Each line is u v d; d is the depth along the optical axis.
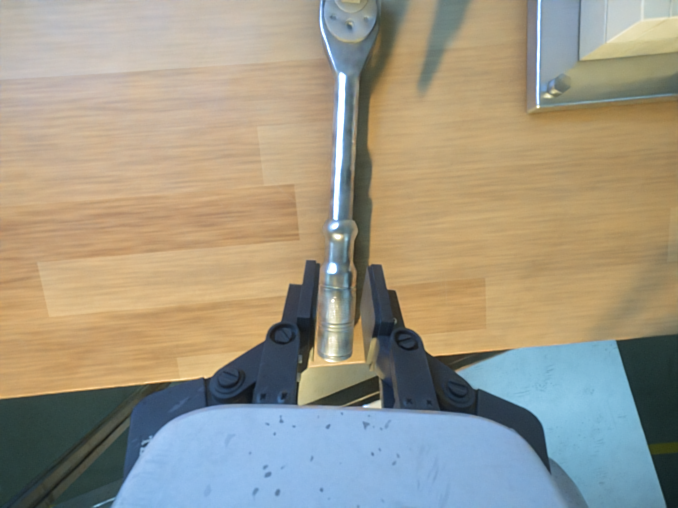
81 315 0.211
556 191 0.210
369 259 0.212
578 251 0.216
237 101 0.196
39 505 0.448
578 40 0.186
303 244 0.210
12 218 0.201
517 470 0.065
